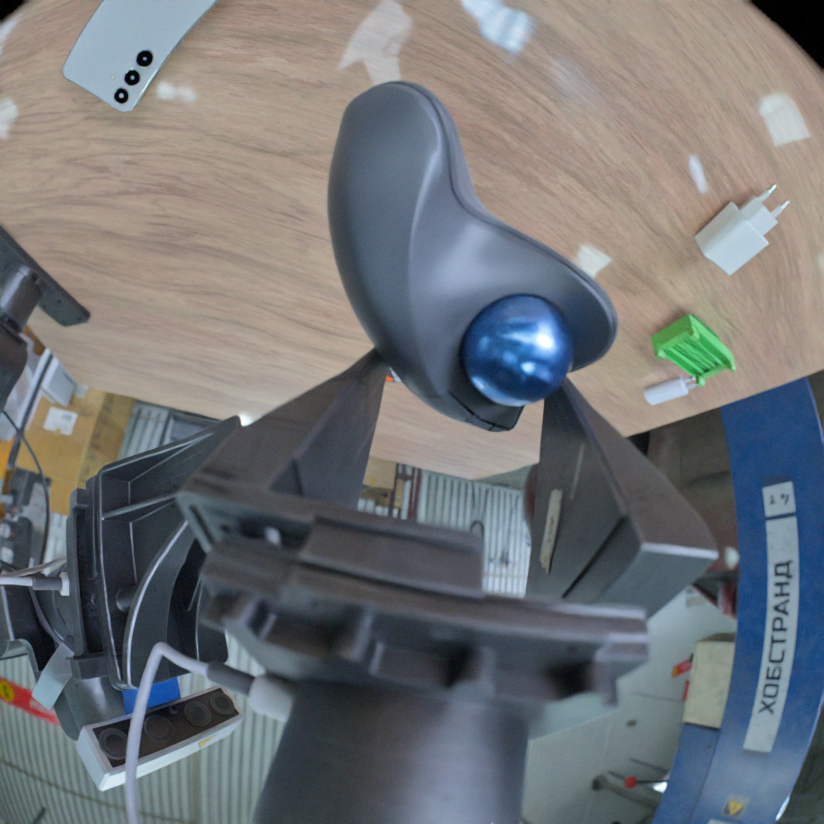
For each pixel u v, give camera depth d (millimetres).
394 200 66
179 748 110
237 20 74
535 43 81
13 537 1567
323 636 54
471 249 76
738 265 142
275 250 246
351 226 72
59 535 2200
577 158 140
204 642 137
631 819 3802
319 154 164
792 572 339
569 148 135
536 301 78
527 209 184
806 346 188
